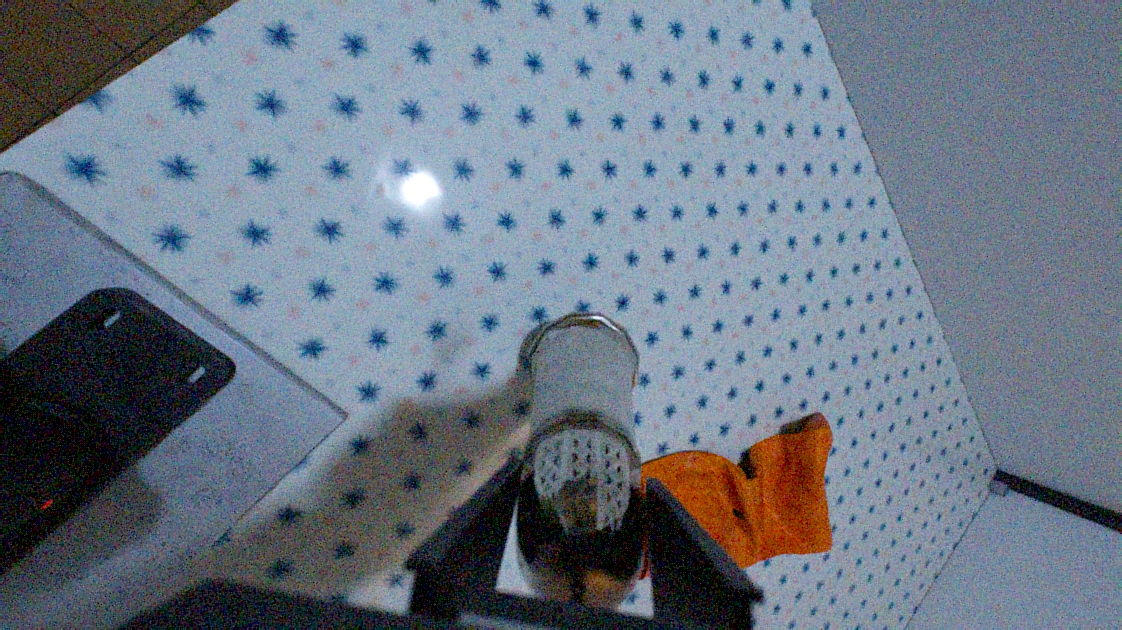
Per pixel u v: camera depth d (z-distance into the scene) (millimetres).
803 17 354
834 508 473
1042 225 350
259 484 231
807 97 369
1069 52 268
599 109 292
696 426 371
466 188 263
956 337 504
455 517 66
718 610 57
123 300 190
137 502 211
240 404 222
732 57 331
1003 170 342
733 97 337
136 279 199
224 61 208
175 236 210
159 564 218
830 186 397
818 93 374
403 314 259
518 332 291
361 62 231
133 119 198
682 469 365
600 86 290
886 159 407
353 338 249
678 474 365
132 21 805
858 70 367
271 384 227
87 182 195
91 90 796
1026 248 373
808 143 377
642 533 105
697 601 66
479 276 274
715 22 320
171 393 202
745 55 336
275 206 225
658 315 337
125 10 799
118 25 798
